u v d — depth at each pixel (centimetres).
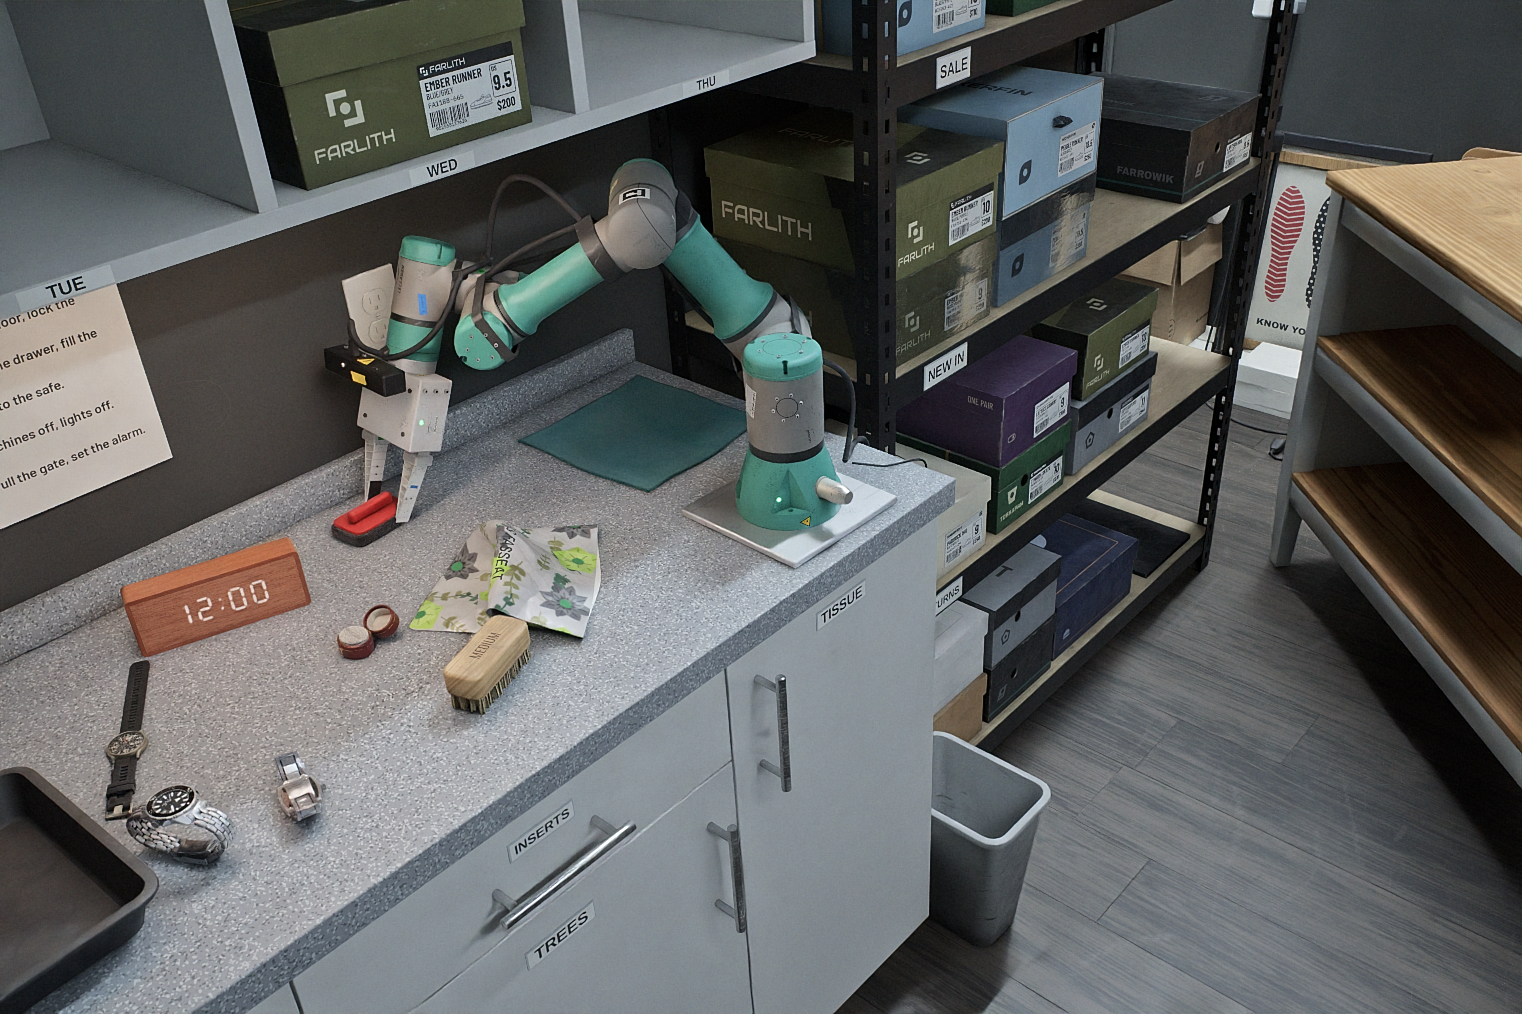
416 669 139.0
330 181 113.9
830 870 180.4
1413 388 250.6
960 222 186.0
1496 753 222.4
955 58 170.0
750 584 149.0
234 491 159.8
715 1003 168.8
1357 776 245.8
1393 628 252.3
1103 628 271.2
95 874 115.6
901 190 172.9
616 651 139.8
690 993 163.5
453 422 178.5
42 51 123.7
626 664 137.8
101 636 147.0
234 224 106.8
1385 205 241.9
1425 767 246.9
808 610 155.4
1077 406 234.1
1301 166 355.1
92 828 115.1
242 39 108.5
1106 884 227.0
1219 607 291.6
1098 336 230.7
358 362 154.2
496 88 123.2
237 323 153.1
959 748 217.9
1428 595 249.0
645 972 154.4
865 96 162.2
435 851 118.1
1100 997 207.9
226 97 103.6
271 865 116.4
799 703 160.6
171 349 148.3
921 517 163.0
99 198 113.9
